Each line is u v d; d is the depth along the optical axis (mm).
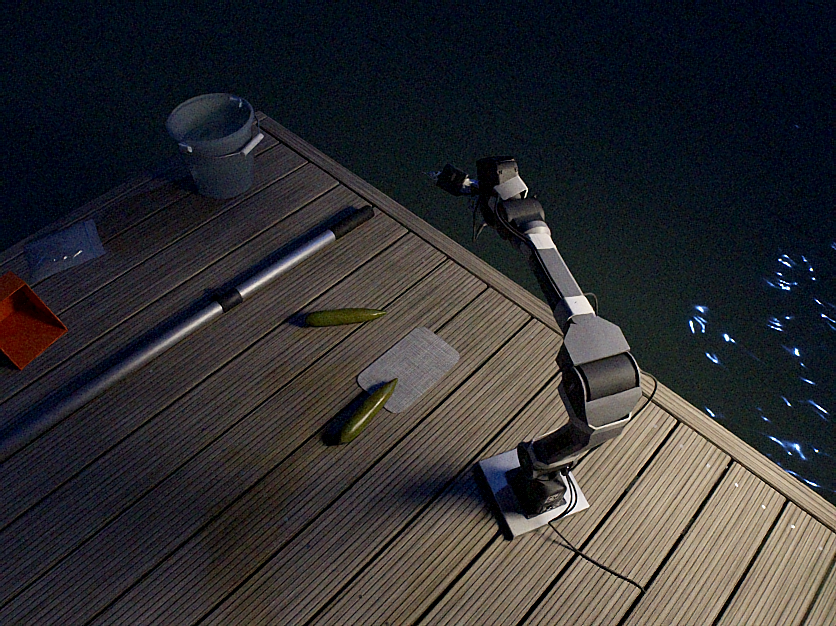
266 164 1696
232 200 1604
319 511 1114
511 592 1029
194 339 1331
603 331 799
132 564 1034
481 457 1183
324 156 1721
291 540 1093
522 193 963
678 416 1247
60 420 1186
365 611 1004
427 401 1255
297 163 1701
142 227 1536
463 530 1094
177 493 1118
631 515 1117
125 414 1213
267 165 1693
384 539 1080
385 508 1115
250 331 1348
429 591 1027
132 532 1069
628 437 1215
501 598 1022
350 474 1154
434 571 1048
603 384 767
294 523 1092
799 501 1133
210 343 1325
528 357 1327
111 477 1130
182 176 1657
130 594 1002
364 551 1066
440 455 1183
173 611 989
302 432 1205
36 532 1057
